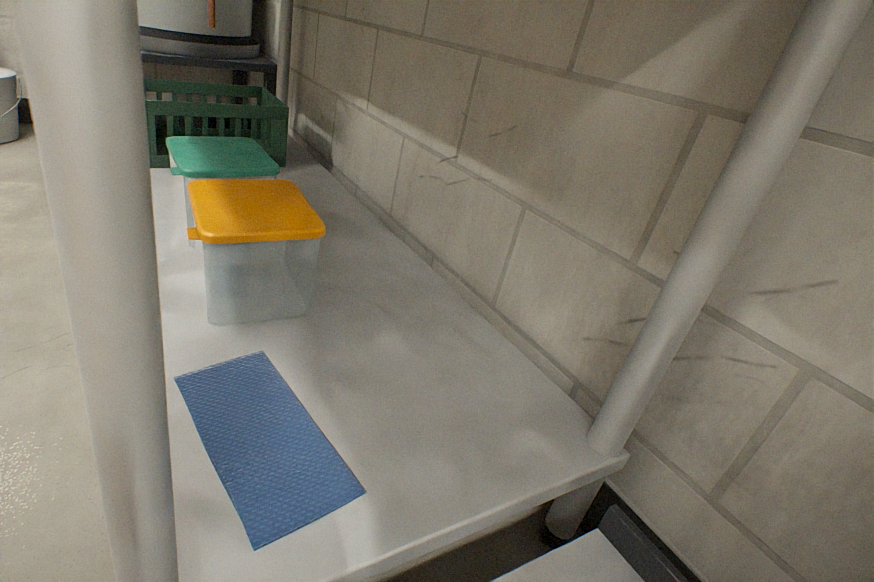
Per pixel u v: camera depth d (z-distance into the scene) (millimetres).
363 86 1238
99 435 261
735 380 525
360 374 664
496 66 805
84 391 251
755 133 421
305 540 454
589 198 667
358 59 1249
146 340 242
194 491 482
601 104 638
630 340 631
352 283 873
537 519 731
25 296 1028
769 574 511
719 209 452
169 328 694
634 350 544
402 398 635
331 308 794
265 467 513
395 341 740
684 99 546
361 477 522
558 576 515
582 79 661
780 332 484
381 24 1129
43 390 817
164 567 333
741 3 489
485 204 860
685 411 576
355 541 460
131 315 229
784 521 495
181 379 606
